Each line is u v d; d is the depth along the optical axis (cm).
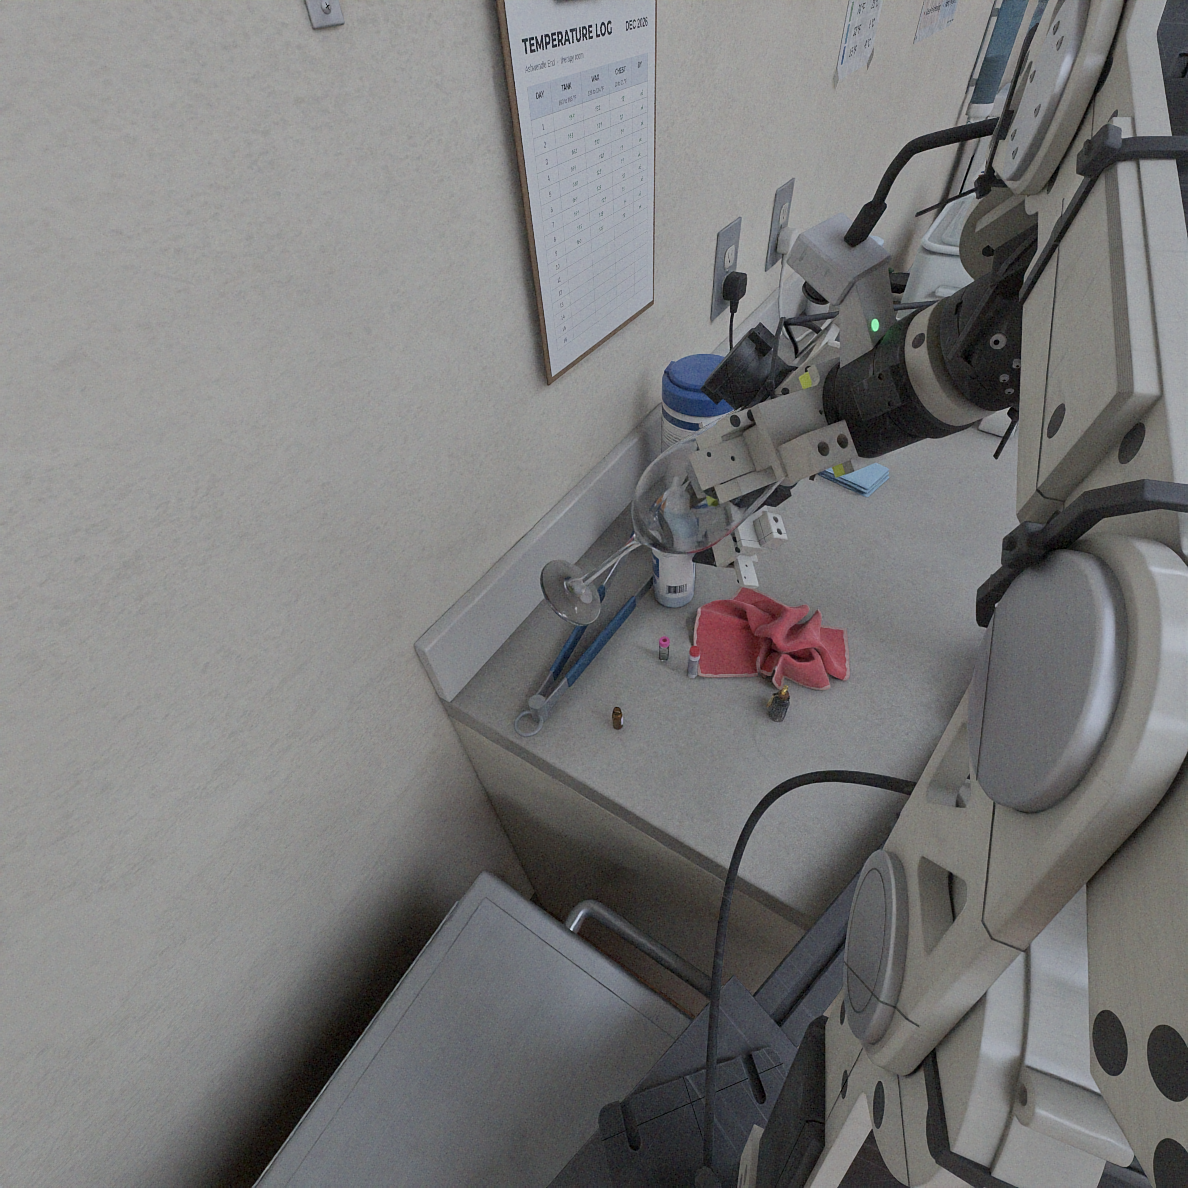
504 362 55.7
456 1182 44.5
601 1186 36.2
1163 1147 5.9
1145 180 11.2
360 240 39.1
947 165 237.8
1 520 28.8
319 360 39.8
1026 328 14.3
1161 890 6.7
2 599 30.0
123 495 32.9
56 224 26.6
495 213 48.1
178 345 32.5
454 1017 51.5
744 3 67.9
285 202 34.4
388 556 52.1
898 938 12.1
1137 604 7.2
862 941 14.1
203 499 36.7
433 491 53.9
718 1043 40.5
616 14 49.1
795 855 52.9
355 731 57.1
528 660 69.4
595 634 71.5
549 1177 44.4
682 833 54.8
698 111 68.0
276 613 44.4
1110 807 7.2
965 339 23.4
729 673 66.3
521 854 104.4
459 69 40.6
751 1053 39.3
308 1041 70.7
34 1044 40.6
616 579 77.5
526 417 61.7
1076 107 15.0
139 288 30.1
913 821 13.4
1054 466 10.9
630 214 61.4
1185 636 6.8
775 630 64.6
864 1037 12.5
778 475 30.0
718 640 69.5
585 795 61.1
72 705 34.7
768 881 51.6
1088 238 11.8
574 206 53.5
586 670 68.0
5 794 33.4
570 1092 47.6
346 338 40.9
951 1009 10.3
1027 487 11.9
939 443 93.6
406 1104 47.7
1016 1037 9.6
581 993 52.1
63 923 39.1
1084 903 10.5
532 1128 46.3
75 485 30.8
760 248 99.8
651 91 56.8
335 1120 47.3
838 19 92.2
